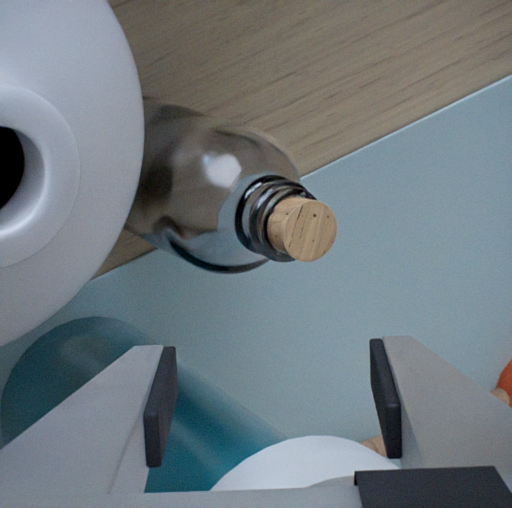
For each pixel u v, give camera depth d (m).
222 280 0.425
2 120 0.218
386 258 0.457
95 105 0.249
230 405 0.342
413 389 0.174
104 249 0.265
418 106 0.450
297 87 0.424
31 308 0.257
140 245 0.409
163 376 0.190
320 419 0.459
